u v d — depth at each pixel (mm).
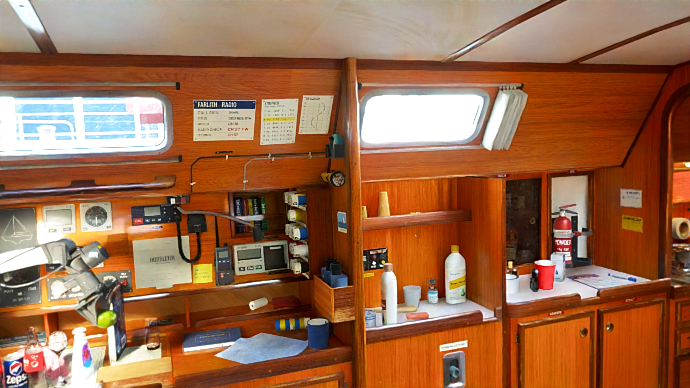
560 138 2358
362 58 1815
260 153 1914
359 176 1817
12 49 1450
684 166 3002
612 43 1883
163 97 1676
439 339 2025
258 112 1817
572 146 2413
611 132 2441
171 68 1636
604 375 2311
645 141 2469
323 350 1878
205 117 1764
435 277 2378
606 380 2317
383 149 2079
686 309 2452
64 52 1509
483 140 2194
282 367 1820
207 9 1284
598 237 2769
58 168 1708
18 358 1651
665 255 2403
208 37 1482
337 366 1912
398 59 1864
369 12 1389
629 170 2562
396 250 2301
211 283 2182
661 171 2393
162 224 2127
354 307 1854
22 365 1659
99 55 1543
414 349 1991
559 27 1650
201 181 1904
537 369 2182
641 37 1817
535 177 2632
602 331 2277
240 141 1860
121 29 1369
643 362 2385
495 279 2152
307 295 2466
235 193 2218
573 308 2212
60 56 1512
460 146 2194
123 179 1803
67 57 1519
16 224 1955
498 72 2039
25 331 2221
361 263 1845
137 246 2066
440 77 1968
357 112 1797
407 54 1811
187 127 1766
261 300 2476
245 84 1743
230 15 1334
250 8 1299
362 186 2223
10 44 1411
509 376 2166
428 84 1955
